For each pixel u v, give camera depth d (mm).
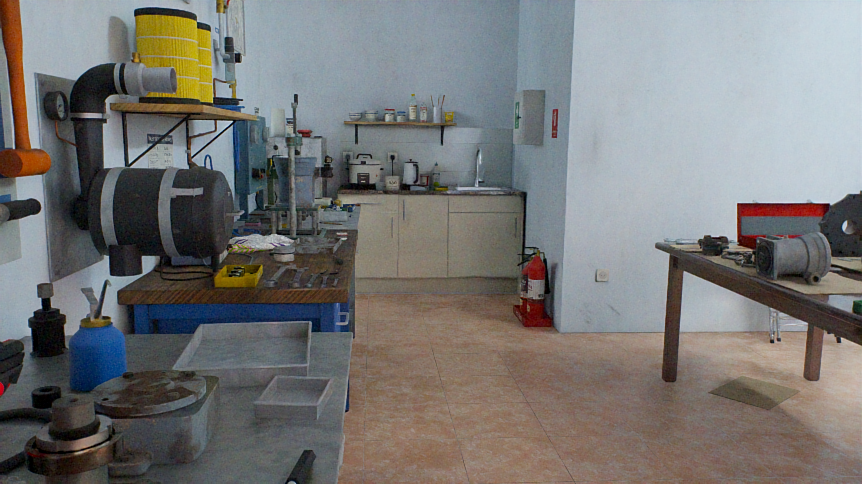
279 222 3069
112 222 1524
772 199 4679
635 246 4648
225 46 3059
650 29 4440
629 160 4556
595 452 2907
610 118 4504
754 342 4558
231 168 3416
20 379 1149
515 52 6082
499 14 6023
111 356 1106
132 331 2022
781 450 2965
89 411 682
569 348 4353
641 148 4551
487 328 4785
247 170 3470
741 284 3017
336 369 1213
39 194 1464
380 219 5637
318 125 6033
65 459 651
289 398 1068
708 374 3912
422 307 5354
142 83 1563
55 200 1522
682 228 4656
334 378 1168
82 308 1677
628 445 2980
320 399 1007
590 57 4435
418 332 4660
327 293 1947
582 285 4657
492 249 5754
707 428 3174
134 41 2041
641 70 4475
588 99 4474
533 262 4842
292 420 993
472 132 6150
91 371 1092
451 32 6011
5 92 1290
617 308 4702
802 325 4520
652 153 4562
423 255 5712
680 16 4444
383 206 5624
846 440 3081
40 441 663
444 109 6104
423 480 2645
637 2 4408
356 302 5486
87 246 1690
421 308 5322
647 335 4677
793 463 2848
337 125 6047
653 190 4600
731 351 4352
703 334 4726
